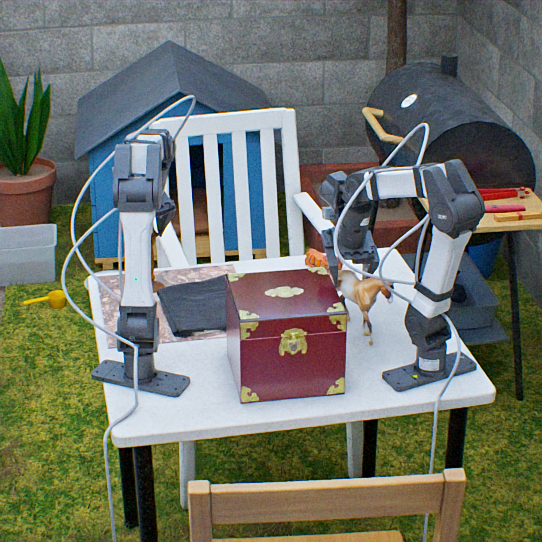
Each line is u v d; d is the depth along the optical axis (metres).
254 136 4.350
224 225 4.488
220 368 2.396
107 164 4.315
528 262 4.287
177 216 4.671
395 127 3.469
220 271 2.807
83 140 4.348
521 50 4.191
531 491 3.181
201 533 1.723
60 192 5.070
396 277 2.782
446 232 2.162
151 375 2.325
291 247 3.397
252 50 4.922
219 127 3.263
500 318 4.126
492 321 3.613
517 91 4.275
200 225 4.629
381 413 2.266
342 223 2.429
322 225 3.168
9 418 3.514
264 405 2.267
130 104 4.379
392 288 2.418
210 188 3.299
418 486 1.710
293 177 3.349
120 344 2.304
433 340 2.336
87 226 4.876
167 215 2.629
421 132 3.287
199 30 4.852
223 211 4.717
